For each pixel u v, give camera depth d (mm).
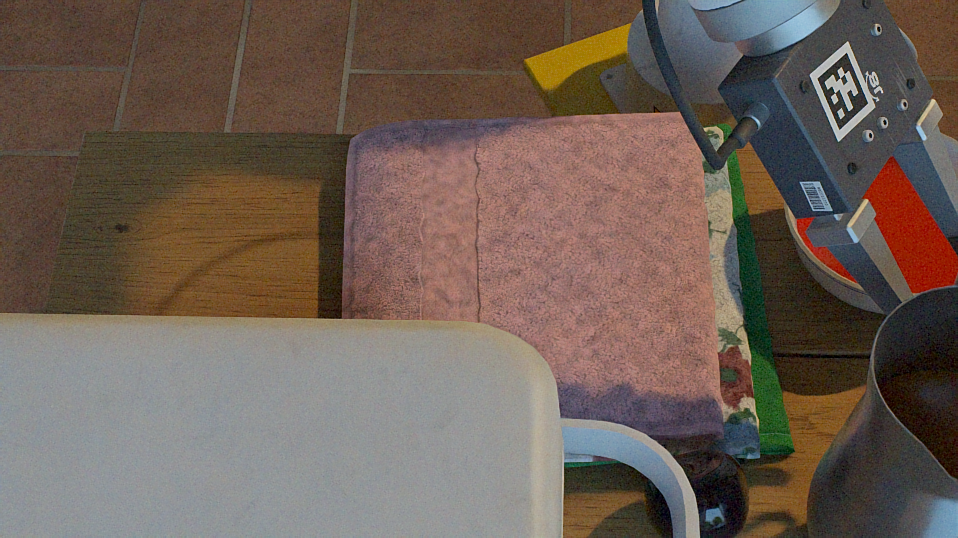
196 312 1120
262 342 685
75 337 689
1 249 2094
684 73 1304
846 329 1098
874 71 890
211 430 662
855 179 873
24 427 666
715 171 1146
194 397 671
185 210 1170
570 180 1135
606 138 1156
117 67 2266
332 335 686
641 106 1336
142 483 650
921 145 928
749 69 860
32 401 672
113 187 1183
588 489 1035
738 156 1183
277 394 671
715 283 1093
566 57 1425
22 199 2138
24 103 2231
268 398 670
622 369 1048
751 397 1044
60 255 1151
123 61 2269
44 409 670
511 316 1071
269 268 1139
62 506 645
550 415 668
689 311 1070
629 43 1331
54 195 2141
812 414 1061
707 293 1079
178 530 638
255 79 2244
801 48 852
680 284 1084
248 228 1159
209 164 1193
